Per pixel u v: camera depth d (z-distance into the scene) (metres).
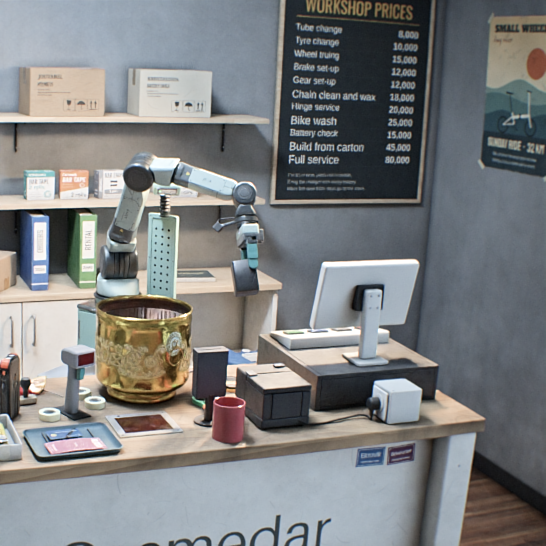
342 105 4.662
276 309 4.477
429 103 4.825
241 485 2.599
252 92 4.521
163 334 2.665
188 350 2.757
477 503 4.314
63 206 4.139
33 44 4.156
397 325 5.102
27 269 4.196
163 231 3.286
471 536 4.007
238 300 4.760
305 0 4.466
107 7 4.212
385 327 5.082
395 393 2.623
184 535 2.585
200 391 2.589
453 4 4.656
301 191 4.712
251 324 4.706
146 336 2.655
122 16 4.243
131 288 3.266
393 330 5.102
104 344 2.714
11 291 4.114
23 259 4.273
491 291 4.534
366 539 2.782
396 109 4.758
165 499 2.538
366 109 4.707
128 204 3.093
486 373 4.600
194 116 4.231
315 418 2.678
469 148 4.631
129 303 2.900
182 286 4.298
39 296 4.088
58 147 4.309
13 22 4.105
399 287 2.834
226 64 4.447
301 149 4.655
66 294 4.122
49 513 2.445
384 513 2.777
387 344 3.012
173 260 3.284
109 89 4.311
